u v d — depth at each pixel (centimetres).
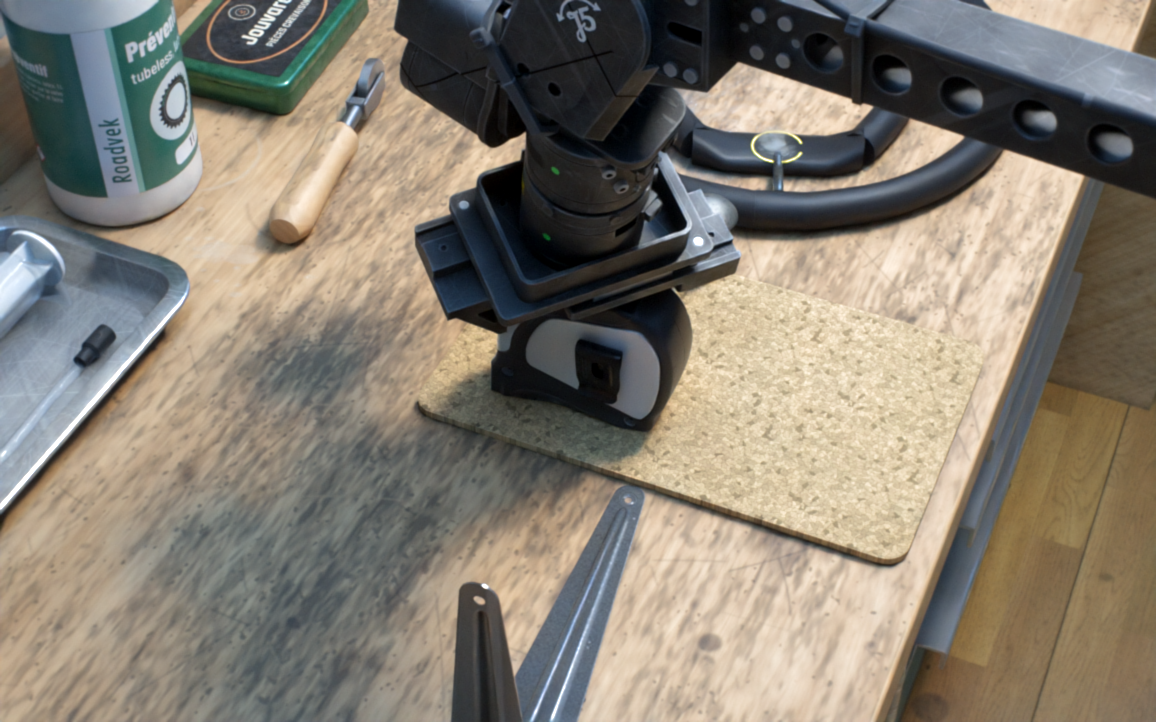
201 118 111.2
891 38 62.2
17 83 105.1
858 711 79.8
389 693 80.7
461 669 69.2
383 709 80.0
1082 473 205.0
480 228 83.2
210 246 102.6
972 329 97.4
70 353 95.8
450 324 97.9
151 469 90.4
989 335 97.1
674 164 107.8
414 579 85.3
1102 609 191.2
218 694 80.7
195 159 104.9
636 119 74.1
